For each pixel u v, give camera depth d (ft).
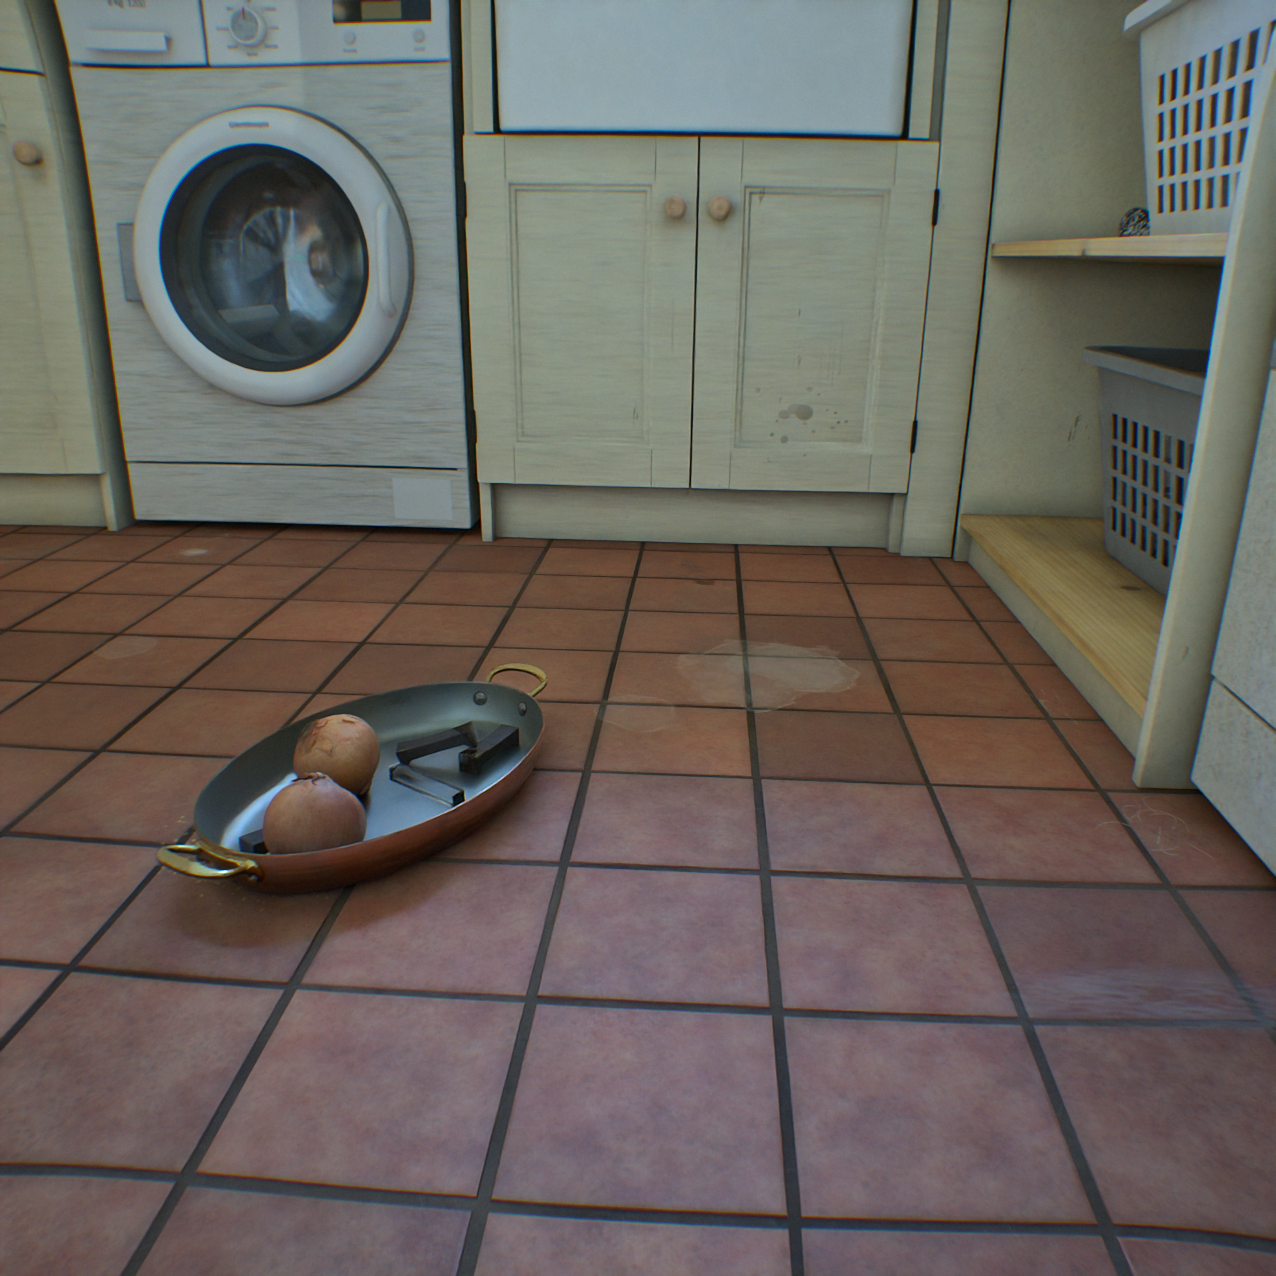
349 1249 1.574
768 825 2.833
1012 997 2.180
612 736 3.353
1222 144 3.466
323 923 2.392
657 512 5.639
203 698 3.590
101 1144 1.750
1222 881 2.586
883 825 2.842
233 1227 1.604
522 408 5.344
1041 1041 2.046
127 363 5.471
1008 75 4.599
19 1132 1.772
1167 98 3.825
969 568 5.288
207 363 5.296
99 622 4.315
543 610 4.556
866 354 5.161
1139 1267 1.560
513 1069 1.969
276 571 5.051
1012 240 4.848
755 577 5.085
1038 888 2.564
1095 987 2.203
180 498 5.726
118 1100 1.846
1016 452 5.192
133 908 2.415
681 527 5.661
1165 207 3.968
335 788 2.534
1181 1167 1.737
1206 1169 1.733
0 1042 1.983
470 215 5.008
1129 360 3.945
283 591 4.753
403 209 5.137
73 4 4.871
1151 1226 1.630
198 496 5.716
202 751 3.204
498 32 4.679
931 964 2.279
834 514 5.591
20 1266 1.552
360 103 4.968
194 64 4.935
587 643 4.169
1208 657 2.905
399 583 4.900
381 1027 2.063
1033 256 4.306
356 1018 2.086
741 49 4.621
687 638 4.240
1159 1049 2.015
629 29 4.615
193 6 4.838
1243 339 2.601
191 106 5.005
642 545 5.652
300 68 4.923
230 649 4.043
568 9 4.597
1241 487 2.733
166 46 4.904
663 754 3.235
